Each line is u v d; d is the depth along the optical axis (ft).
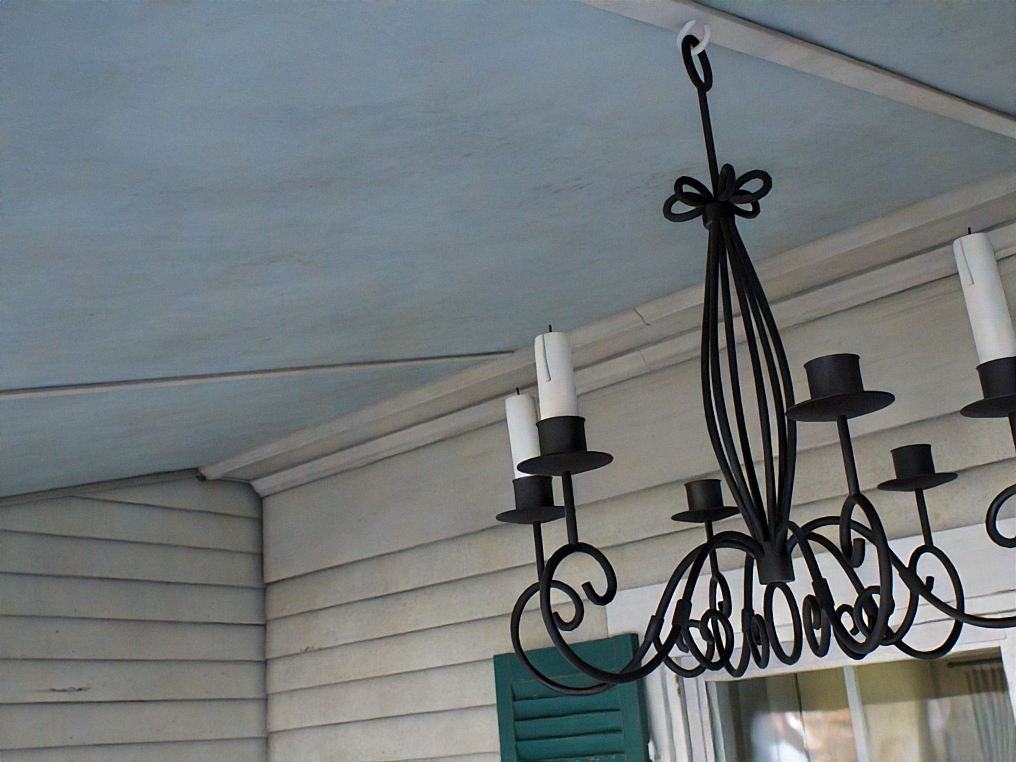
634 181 4.730
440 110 3.393
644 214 5.347
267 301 5.187
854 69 3.913
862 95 4.340
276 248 4.383
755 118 4.284
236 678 10.992
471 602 9.645
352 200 4.031
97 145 3.016
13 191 3.179
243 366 6.614
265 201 3.805
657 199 5.126
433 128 3.528
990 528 2.460
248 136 3.216
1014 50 4.250
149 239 3.891
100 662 10.053
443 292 5.945
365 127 3.375
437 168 3.919
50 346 5.016
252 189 3.657
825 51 3.694
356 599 10.547
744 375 8.262
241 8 2.496
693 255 6.677
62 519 10.116
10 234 3.507
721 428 2.756
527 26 2.965
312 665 10.832
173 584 10.782
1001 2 3.687
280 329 5.856
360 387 8.621
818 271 7.592
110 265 4.069
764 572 2.693
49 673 9.686
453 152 3.797
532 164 4.147
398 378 8.658
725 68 3.661
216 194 3.618
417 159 3.775
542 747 8.670
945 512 7.175
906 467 3.069
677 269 7.003
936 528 7.179
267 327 5.732
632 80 3.554
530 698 8.871
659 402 8.707
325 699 10.634
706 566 8.215
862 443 7.642
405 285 5.566
